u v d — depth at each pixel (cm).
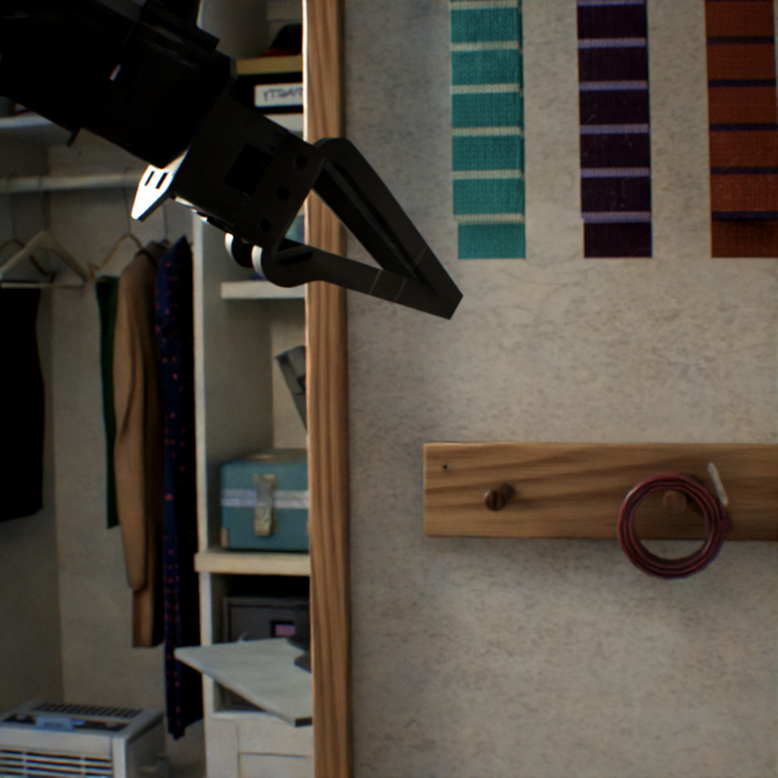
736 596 124.0
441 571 129.2
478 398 127.7
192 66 52.6
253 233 50.2
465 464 126.5
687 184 122.9
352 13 128.0
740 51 113.8
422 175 127.6
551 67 124.7
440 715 129.9
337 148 50.4
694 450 122.4
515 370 126.9
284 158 50.1
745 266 122.3
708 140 122.3
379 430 129.6
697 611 124.8
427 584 129.5
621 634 126.2
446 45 126.5
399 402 129.1
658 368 124.3
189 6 52.3
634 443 123.7
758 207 114.3
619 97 116.0
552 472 125.0
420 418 128.8
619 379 125.1
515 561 127.8
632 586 125.8
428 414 128.6
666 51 122.6
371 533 130.3
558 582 127.1
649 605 125.6
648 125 115.7
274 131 47.6
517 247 120.6
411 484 129.3
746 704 124.3
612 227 119.0
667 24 122.5
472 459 126.3
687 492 118.3
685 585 124.9
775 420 122.5
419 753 130.5
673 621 125.2
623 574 125.9
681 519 122.9
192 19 52.4
